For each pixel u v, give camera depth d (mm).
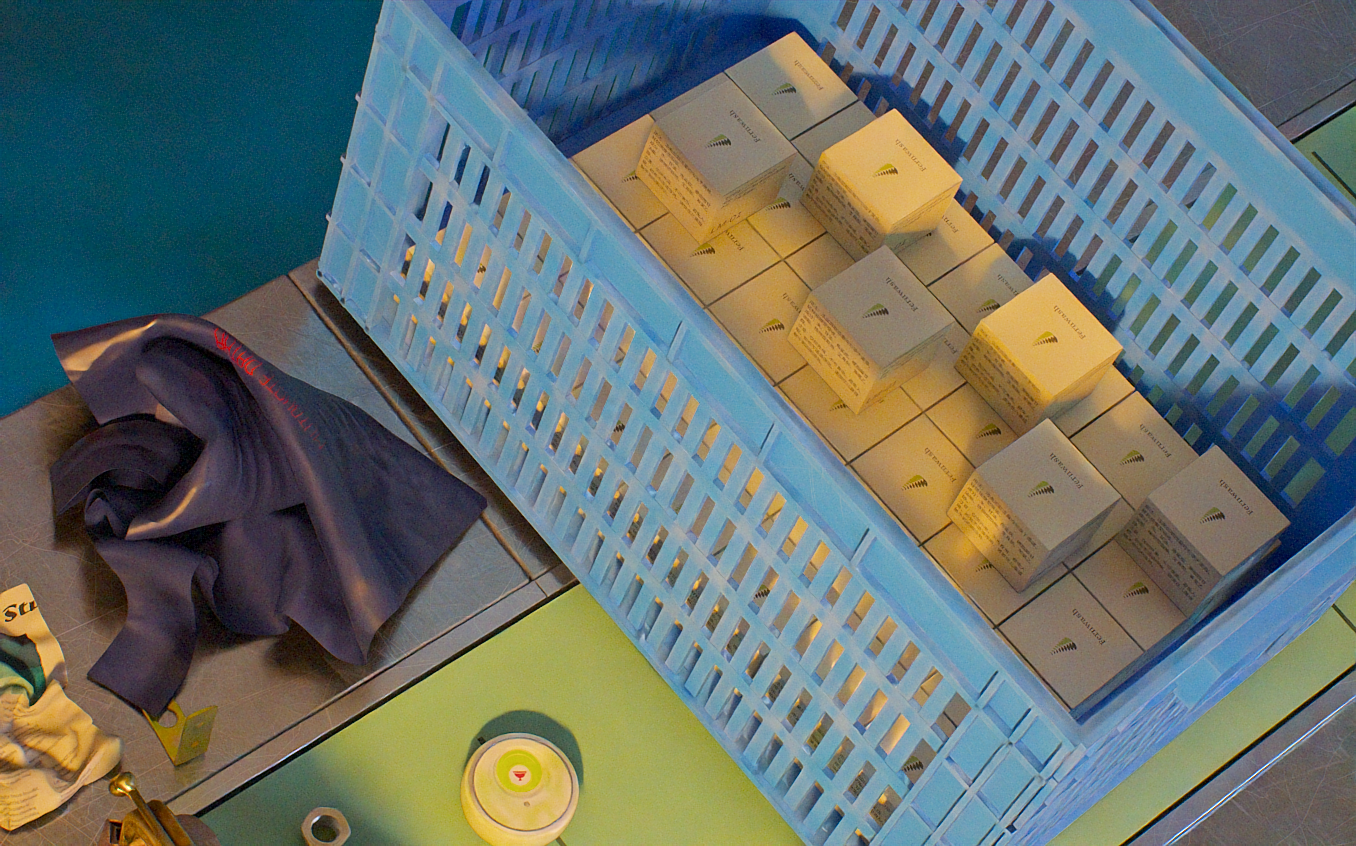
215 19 2761
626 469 1531
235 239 2631
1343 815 1679
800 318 1659
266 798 1519
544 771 1546
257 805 1516
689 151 1670
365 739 1551
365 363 1680
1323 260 1581
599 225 1427
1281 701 1711
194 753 1513
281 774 1528
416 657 1584
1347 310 1587
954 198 1801
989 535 1620
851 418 1662
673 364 1437
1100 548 1664
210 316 1670
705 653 1562
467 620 1607
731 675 1551
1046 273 1842
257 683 1553
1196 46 1985
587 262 1457
